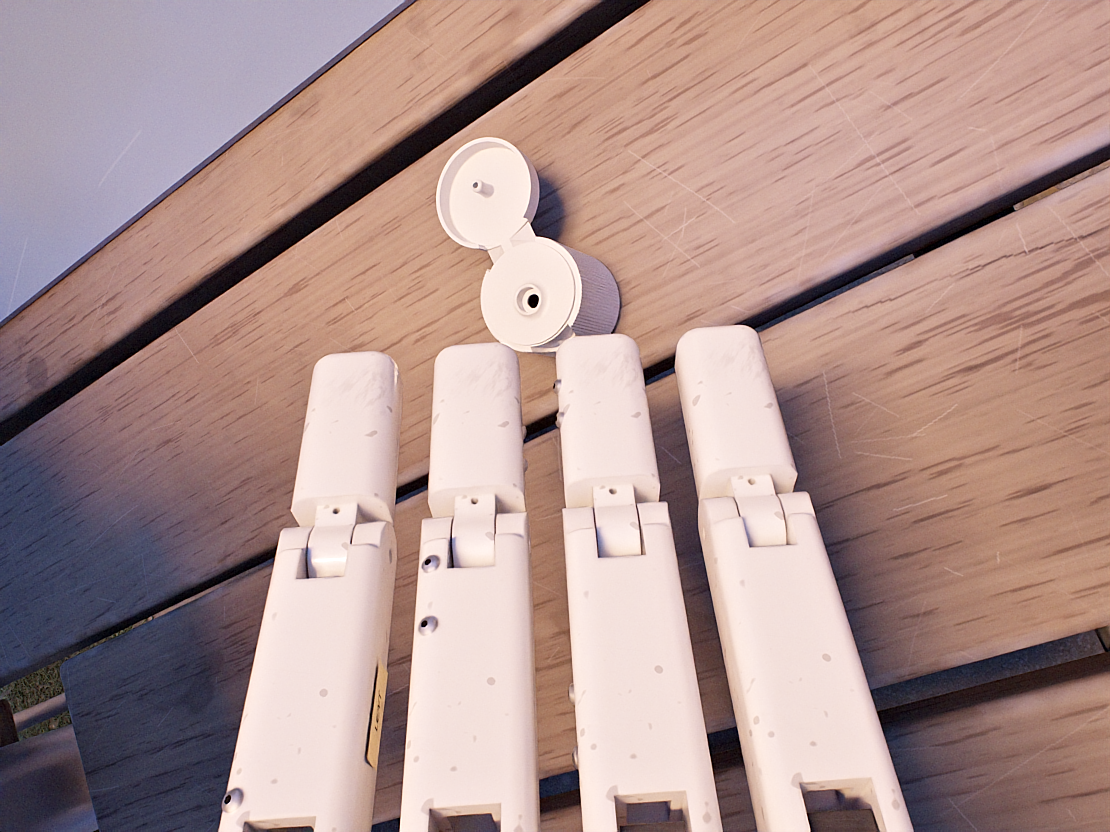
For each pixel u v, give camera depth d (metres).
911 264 0.191
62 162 0.320
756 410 0.126
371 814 0.100
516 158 0.212
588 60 0.226
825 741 0.094
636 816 0.099
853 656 0.101
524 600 0.109
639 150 0.219
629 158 0.221
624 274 0.221
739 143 0.208
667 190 0.216
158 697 0.299
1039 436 0.179
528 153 0.234
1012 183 0.182
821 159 0.199
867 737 0.094
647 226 0.218
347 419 0.129
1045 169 0.180
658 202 0.217
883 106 0.193
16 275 0.332
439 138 0.263
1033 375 0.179
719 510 0.117
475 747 0.095
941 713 0.190
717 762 0.218
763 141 0.205
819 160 0.199
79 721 0.318
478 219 0.217
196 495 0.291
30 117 0.329
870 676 0.193
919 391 0.189
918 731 0.189
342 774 0.095
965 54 0.185
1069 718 0.176
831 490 0.197
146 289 0.303
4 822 0.302
